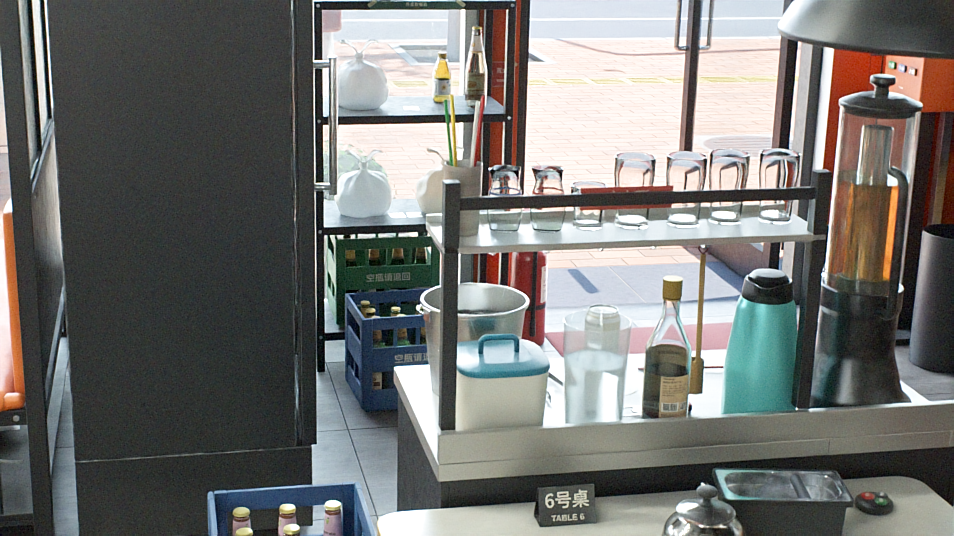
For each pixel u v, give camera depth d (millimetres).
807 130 5617
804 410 2419
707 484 2199
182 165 3473
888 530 2273
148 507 3704
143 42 3373
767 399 2434
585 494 2272
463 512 2300
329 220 4933
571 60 11983
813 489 2301
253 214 3542
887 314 2439
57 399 4431
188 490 3713
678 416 2398
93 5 3327
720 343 5338
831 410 2423
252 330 3626
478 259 5366
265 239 3566
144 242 3507
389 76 11009
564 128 9225
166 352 3597
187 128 3450
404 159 8247
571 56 12192
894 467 2484
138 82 3397
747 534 2224
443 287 2235
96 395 3592
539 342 5284
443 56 4995
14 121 3360
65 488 4081
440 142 8728
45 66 4249
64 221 3454
